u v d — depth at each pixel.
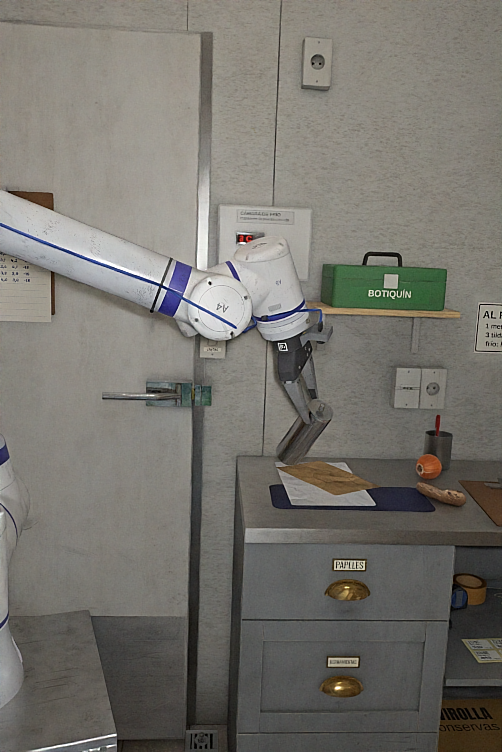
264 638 1.571
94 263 1.019
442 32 1.888
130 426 1.940
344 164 1.933
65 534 1.983
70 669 1.137
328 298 1.837
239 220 1.884
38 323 1.875
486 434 2.097
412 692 1.626
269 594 1.553
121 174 1.820
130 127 1.801
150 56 1.774
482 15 1.887
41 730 0.992
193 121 1.808
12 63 1.758
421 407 2.026
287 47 1.871
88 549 1.995
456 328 2.034
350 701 1.620
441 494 1.697
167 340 1.904
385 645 1.600
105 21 1.833
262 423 2.049
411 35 1.885
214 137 1.900
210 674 2.181
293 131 1.910
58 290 1.863
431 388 2.036
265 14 1.853
